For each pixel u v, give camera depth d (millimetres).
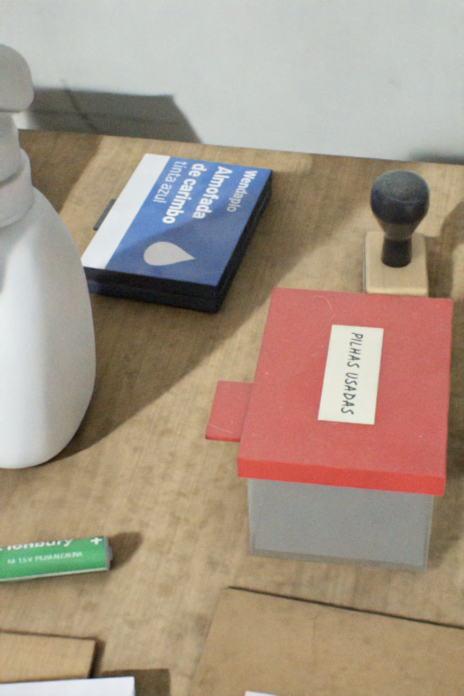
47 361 540
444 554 539
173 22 860
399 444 504
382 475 495
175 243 683
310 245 710
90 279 675
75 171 775
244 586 530
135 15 863
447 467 578
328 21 836
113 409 614
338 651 499
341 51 848
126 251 679
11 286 516
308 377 536
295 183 758
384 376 535
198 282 657
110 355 644
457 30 822
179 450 591
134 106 908
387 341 552
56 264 532
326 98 872
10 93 500
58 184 765
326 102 874
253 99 884
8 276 514
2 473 583
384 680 488
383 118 873
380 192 634
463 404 609
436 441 505
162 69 884
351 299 575
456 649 498
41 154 791
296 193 750
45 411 552
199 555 543
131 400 618
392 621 509
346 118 879
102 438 599
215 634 507
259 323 660
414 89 854
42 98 920
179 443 595
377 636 504
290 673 492
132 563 541
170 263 670
